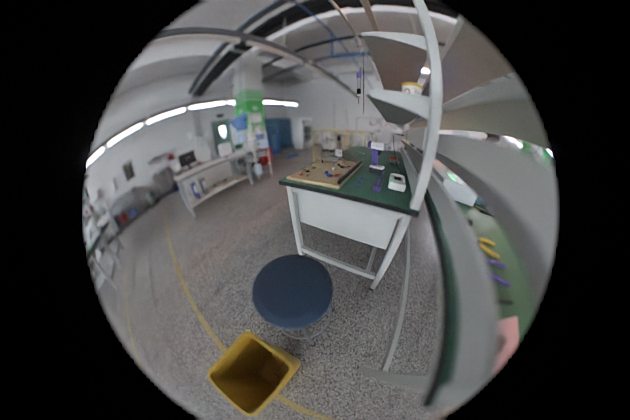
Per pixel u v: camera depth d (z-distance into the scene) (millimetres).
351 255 1253
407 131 896
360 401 259
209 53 1216
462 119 298
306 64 1684
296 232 1000
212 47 1139
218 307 756
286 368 472
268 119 5869
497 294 110
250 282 1000
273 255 1264
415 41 154
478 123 230
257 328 687
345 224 799
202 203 2230
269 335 657
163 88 1282
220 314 712
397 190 632
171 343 307
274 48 1034
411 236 1403
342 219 791
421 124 948
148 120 1048
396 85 714
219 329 608
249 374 347
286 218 1768
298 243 1066
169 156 2698
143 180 1965
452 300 165
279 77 5388
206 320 631
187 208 2091
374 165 828
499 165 96
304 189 710
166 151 2554
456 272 193
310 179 719
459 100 198
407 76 504
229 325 658
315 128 7066
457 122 379
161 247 1148
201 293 816
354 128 6113
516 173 54
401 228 577
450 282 201
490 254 211
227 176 2827
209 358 384
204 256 1173
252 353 394
